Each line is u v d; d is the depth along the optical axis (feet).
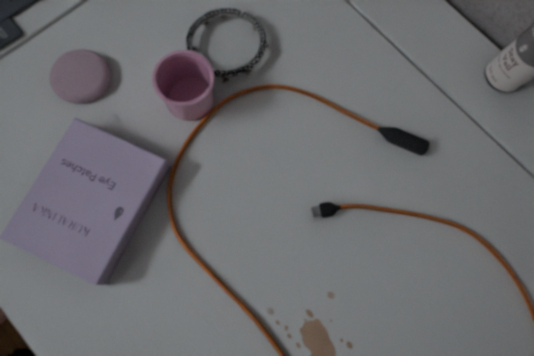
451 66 1.330
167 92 1.246
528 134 1.284
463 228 1.188
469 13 1.435
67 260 1.055
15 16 1.303
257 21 1.287
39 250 1.058
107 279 1.107
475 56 1.342
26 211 1.080
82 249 1.063
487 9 1.371
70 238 1.069
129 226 1.088
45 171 1.108
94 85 1.219
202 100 1.126
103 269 1.054
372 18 1.359
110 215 1.087
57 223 1.076
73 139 1.133
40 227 1.072
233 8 1.294
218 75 1.241
